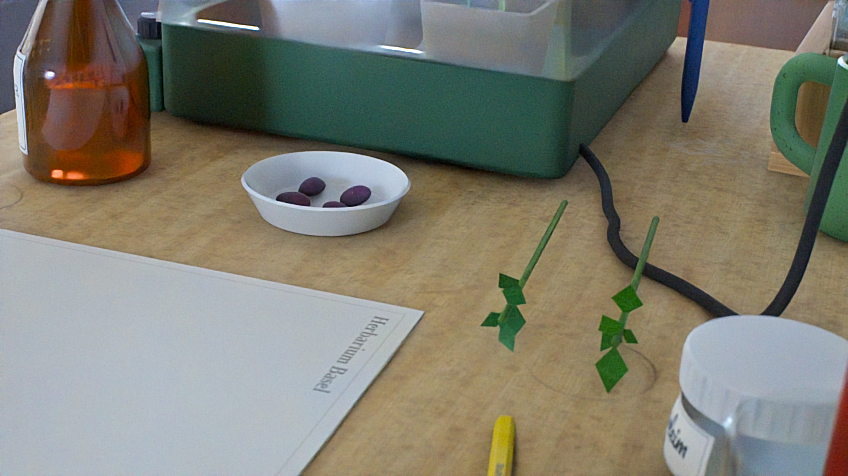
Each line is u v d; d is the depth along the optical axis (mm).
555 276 561
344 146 716
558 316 523
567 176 688
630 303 484
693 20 752
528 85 646
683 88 769
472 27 694
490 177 680
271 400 444
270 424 429
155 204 617
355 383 458
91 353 469
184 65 716
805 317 535
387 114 681
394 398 453
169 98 728
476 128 665
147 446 412
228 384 453
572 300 539
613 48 730
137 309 505
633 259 570
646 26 829
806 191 686
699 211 648
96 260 547
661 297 547
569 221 625
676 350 500
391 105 678
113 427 422
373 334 495
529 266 525
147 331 488
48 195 621
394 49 811
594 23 924
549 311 527
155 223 594
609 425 443
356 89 682
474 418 443
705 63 943
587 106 688
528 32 687
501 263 572
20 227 581
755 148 753
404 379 466
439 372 473
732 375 376
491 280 554
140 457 406
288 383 456
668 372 483
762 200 669
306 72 690
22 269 535
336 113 692
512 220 622
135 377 454
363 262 565
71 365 459
